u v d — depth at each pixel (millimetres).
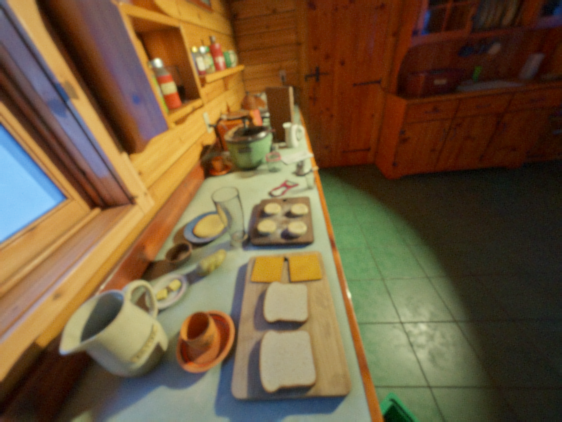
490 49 1961
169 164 871
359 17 2055
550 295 1309
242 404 386
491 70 2285
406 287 1463
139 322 409
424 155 2378
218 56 1227
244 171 1185
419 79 2003
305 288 522
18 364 372
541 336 1148
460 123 2159
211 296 573
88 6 446
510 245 1633
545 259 1505
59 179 547
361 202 2297
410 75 2072
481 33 1878
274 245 689
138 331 403
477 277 1459
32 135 497
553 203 1938
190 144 1064
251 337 459
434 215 1999
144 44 744
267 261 617
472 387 1020
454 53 2206
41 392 386
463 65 2265
